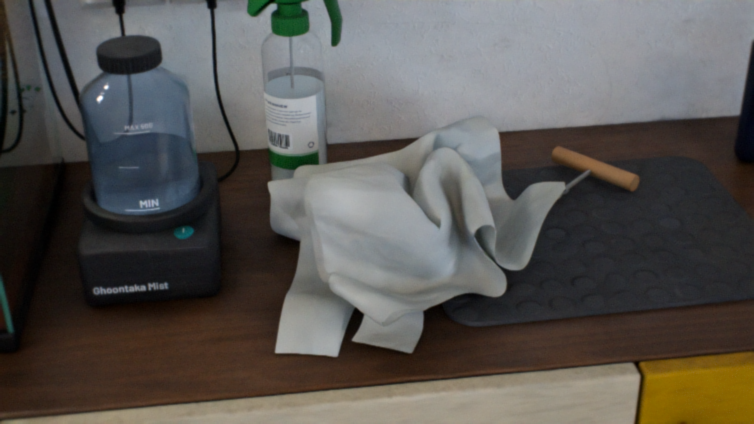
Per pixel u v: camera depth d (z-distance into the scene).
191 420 0.766
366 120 1.128
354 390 0.788
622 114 1.162
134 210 0.866
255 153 1.114
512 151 1.109
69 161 1.110
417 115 1.132
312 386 0.790
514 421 0.804
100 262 0.856
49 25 1.037
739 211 0.988
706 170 1.057
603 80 1.138
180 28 1.054
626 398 0.806
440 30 1.088
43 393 0.788
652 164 1.070
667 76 1.145
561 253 0.932
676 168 1.062
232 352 0.827
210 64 1.076
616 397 0.804
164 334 0.848
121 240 0.856
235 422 0.772
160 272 0.867
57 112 1.082
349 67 1.096
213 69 1.047
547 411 0.803
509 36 1.101
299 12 0.949
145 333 0.849
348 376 0.799
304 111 0.974
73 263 0.939
